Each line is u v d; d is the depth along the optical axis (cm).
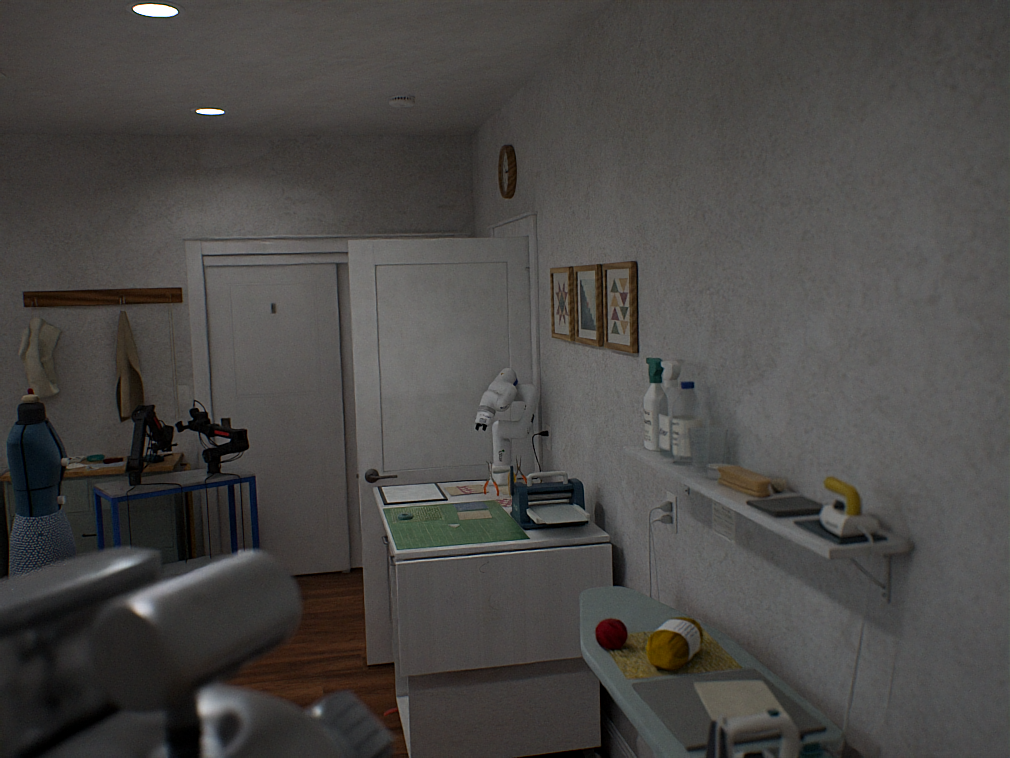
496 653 326.0
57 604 101.3
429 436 445.6
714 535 256.8
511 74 420.5
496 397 408.3
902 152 168.5
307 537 593.9
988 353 149.7
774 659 226.1
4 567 531.2
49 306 548.4
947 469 160.8
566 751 363.6
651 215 291.2
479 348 446.3
